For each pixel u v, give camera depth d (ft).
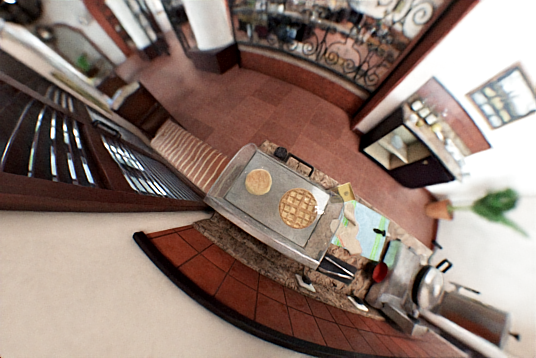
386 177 5.244
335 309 1.023
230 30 9.567
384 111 3.846
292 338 0.480
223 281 0.777
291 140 5.485
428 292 0.746
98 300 0.180
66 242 0.206
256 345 0.403
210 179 3.310
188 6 2.941
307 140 5.523
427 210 4.622
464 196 3.155
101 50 6.034
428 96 2.133
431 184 3.491
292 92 6.369
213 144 5.315
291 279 1.325
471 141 1.865
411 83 2.363
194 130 5.501
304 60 4.787
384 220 1.820
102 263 0.295
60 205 0.233
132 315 0.232
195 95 6.189
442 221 4.161
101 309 0.167
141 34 5.595
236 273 0.973
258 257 1.504
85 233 0.311
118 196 0.619
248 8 3.433
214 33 4.567
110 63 8.058
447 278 2.589
